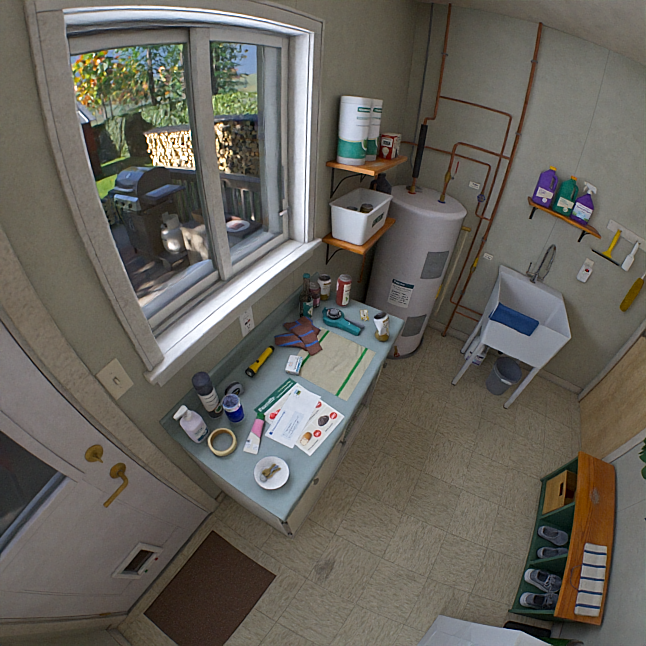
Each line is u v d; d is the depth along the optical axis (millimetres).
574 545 881
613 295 1470
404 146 1775
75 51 276
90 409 572
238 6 401
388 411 2007
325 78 821
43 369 445
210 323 863
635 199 1039
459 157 1625
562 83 933
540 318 1829
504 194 1607
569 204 1292
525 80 1059
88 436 601
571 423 1876
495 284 1866
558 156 1238
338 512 1509
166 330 834
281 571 1253
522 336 1574
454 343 2501
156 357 729
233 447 872
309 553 1334
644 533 677
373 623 1045
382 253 1851
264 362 1145
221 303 930
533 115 1175
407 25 1073
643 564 570
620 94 739
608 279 1443
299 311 1314
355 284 2135
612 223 1226
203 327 850
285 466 837
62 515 545
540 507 1383
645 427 1049
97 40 296
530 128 1240
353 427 1808
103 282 505
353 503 1549
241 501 1216
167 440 913
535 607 902
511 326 1561
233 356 1070
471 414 1985
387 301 2012
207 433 900
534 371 1681
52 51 197
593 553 812
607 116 878
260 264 1100
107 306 553
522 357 1664
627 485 993
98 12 214
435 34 1136
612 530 871
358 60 914
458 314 2395
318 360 1162
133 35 348
